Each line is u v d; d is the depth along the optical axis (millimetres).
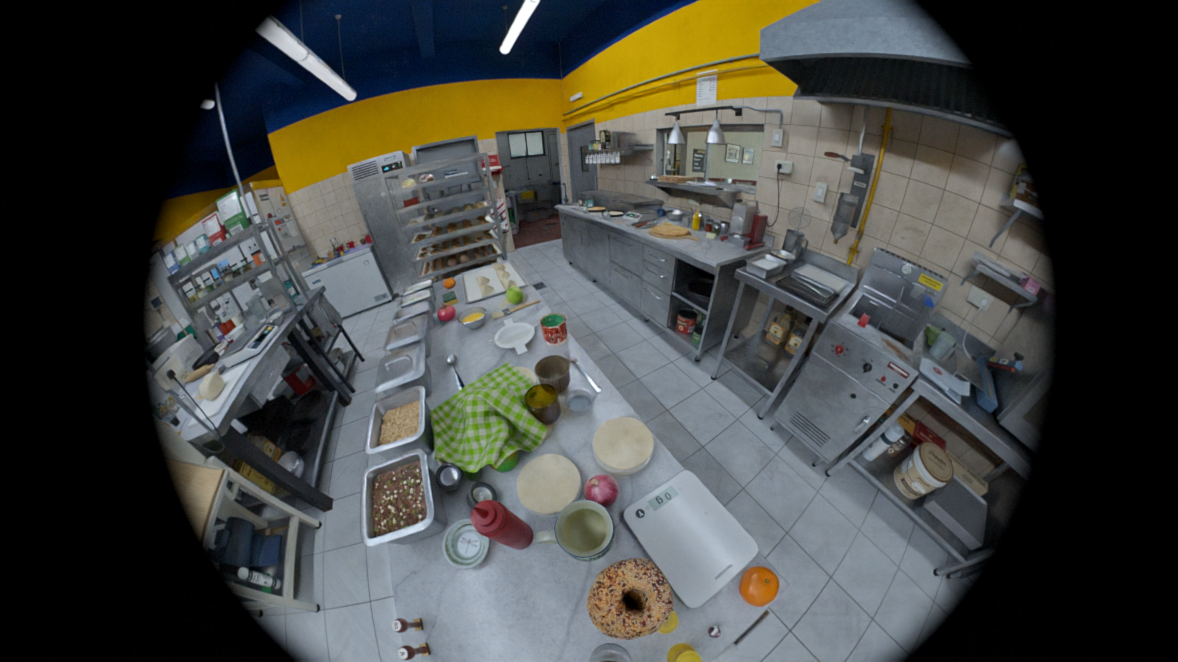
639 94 2140
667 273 1879
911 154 673
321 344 1539
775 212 1563
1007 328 438
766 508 1035
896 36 241
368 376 1925
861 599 518
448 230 1425
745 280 1289
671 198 2418
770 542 889
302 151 1876
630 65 2028
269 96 1182
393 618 581
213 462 371
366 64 1758
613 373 1940
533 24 2163
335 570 671
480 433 516
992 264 429
